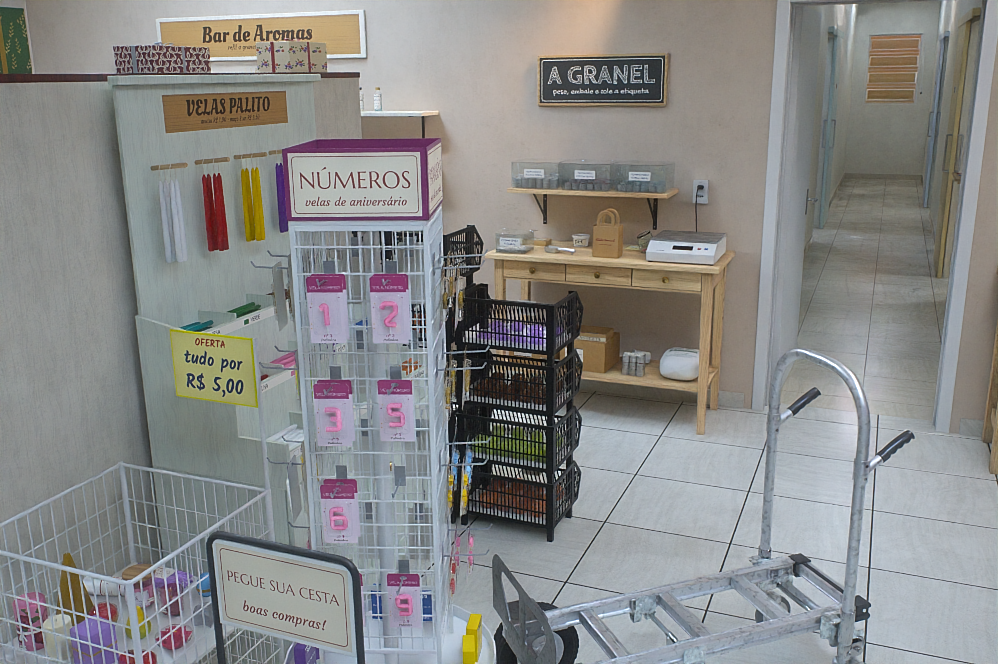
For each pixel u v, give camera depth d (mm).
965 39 7547
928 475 4181
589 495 4027
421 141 1923
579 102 4960
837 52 10326
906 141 15244
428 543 2180
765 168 4694
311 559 1574
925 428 4728
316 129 3573
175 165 2670
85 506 2463
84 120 2544
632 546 3588
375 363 1903
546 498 3582
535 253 4831
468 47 5136
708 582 2809
